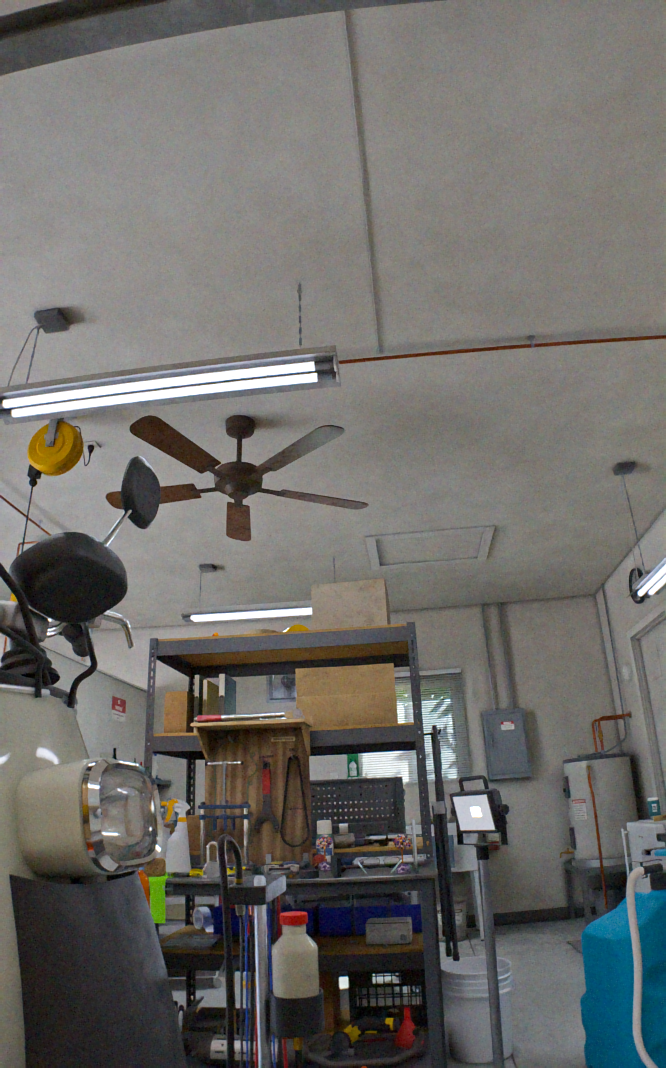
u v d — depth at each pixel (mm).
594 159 1796
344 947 2451
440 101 1627
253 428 3025
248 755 2649
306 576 5080
